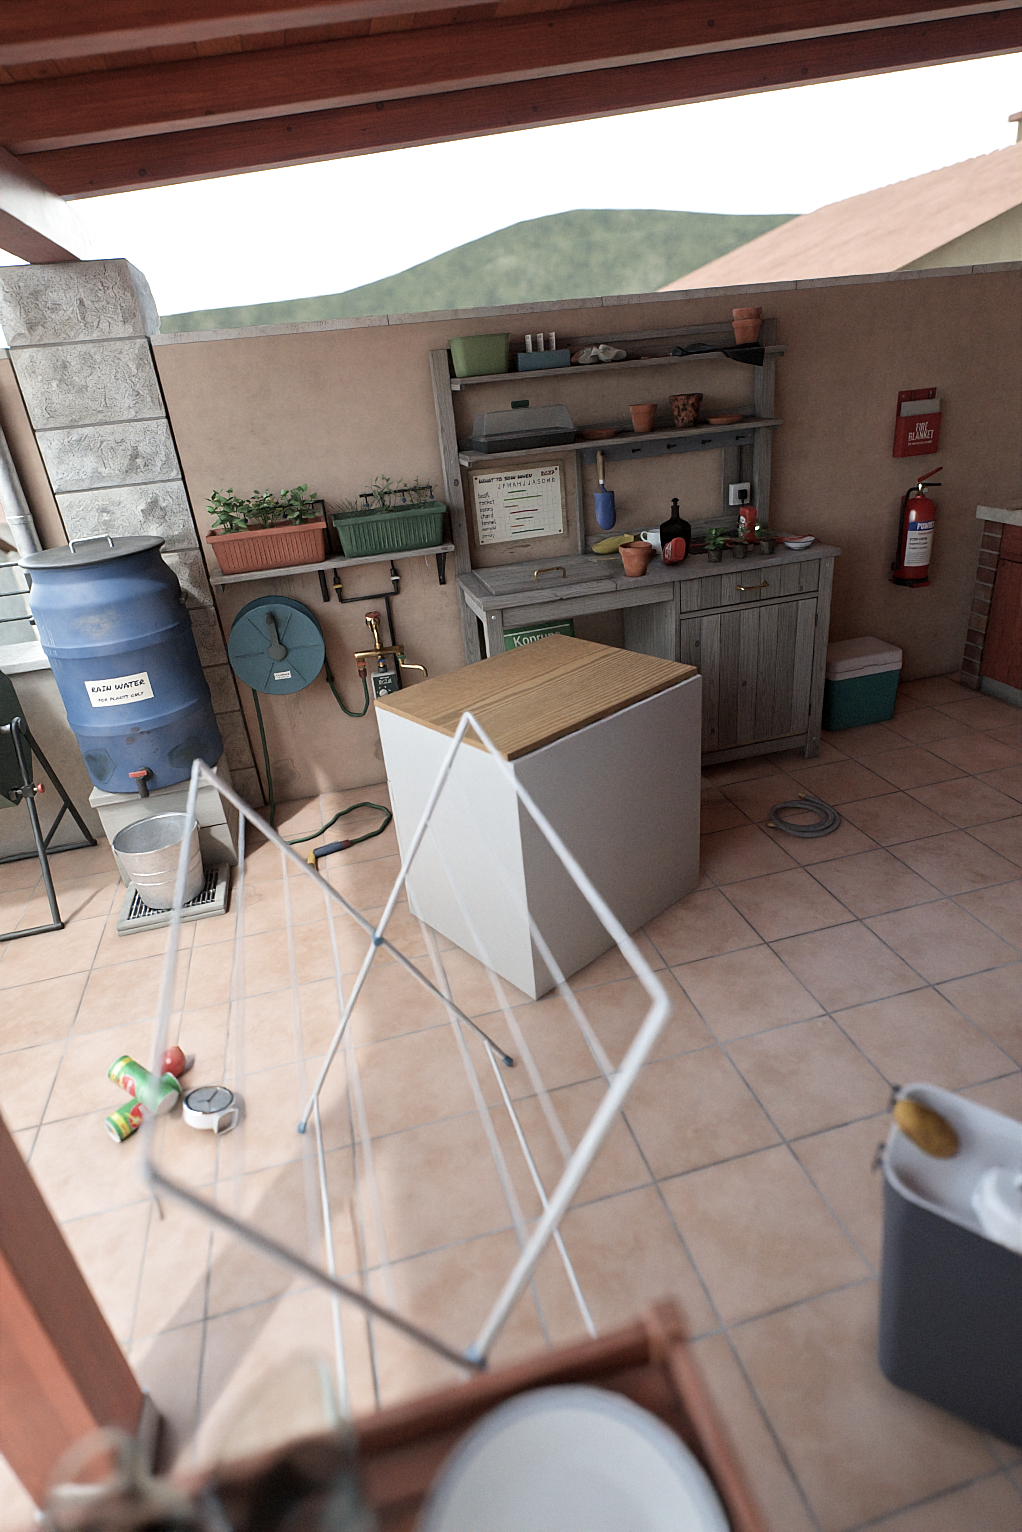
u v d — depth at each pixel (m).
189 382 2.910
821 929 2.530
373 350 3.014
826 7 2.430
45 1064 2.307
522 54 2.291
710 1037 2.176
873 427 3.627
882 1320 1.367
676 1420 0.758
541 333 2.977
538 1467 0.709
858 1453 1.342
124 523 3.024
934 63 3.184
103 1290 1.703
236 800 1.641
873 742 3.641
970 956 2.364
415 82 2.257
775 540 3.160
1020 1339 1.206
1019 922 2.477
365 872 3.055
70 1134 2.077
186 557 3.130
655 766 2.428
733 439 3.451
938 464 3.781
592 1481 0.697
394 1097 2.090
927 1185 1.248
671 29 2.355
